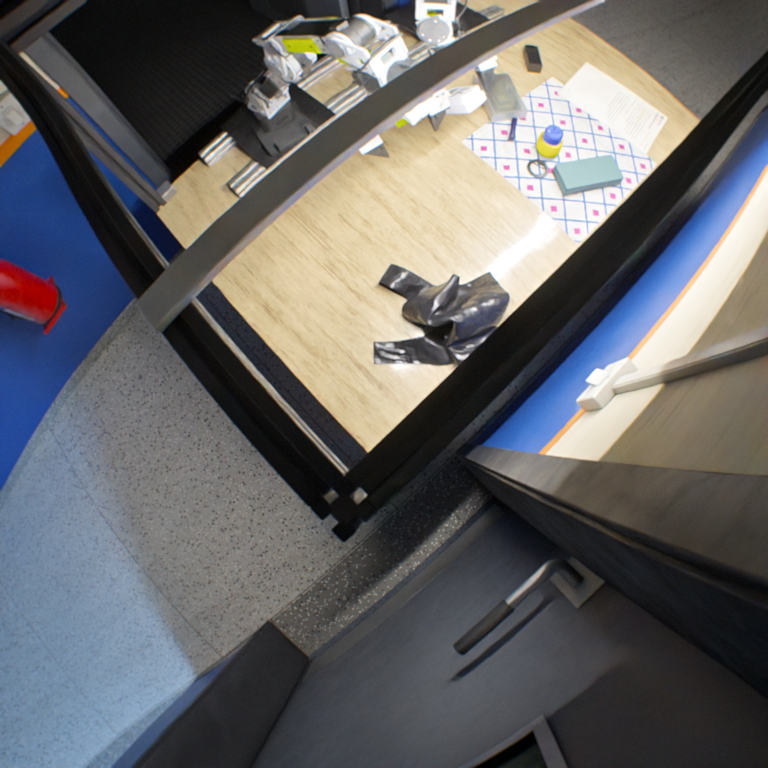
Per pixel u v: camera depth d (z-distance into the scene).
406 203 1.168
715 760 0.239
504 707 0.552
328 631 1.720
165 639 1.712
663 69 2.024
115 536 1.773
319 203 1.173
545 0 0.445
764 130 1.249
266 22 2.093
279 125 1.135
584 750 0.346
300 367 1.123
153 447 1.819
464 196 1.168
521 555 1.076
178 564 1.758
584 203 1.161
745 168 1.070
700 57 2.049
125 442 1.823
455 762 0.481
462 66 0.428
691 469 0.277
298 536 1.770
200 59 2.070
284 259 1.156
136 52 2.115
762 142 1.085
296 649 1.685
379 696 0.906
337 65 1.215
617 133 1.189
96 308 1.632
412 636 1.142
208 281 0.415
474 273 1.143
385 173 1.180
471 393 0.413
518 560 1.063
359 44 0.637
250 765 0.878
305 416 1.825
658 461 0.334
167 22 2.142
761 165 0.841
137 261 0.434
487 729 0.522
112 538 1.772
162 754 0.708
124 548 1.766
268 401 0.406
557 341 1.844
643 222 0.421
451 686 0.733
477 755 0.469
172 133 2.004
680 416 0.363
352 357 1.124
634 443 0.410
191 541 1.770
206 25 2.115
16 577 1.739
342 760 0.679
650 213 0.422
